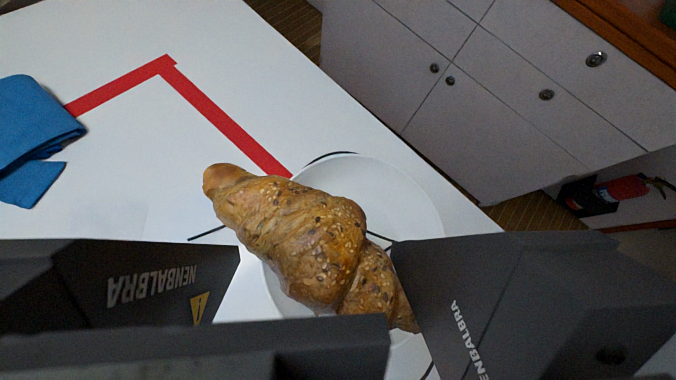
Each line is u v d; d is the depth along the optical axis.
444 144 1.198
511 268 0.053
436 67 0.933
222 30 0.437
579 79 0.681
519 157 0.978
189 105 0.378
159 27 0.415
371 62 1.132
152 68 0.387
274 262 0.117
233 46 0.430
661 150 1.006
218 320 0.295
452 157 1.226
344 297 0.116
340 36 1.143
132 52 0.390
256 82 0.414
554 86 0.731
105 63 0.376
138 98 0.367
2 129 0.297
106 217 0.308
